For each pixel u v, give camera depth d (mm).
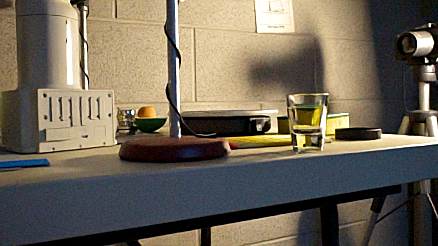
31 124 481
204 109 1075
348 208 1319
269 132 749
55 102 484
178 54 429
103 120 535
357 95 1334
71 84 543
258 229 1157
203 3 1071
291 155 410
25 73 522
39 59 519
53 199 295
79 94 509
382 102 1389
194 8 1059
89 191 307
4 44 855
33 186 289
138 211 324
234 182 366
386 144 493
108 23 956
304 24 1229
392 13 1410
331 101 1286
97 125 528
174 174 339
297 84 1218
